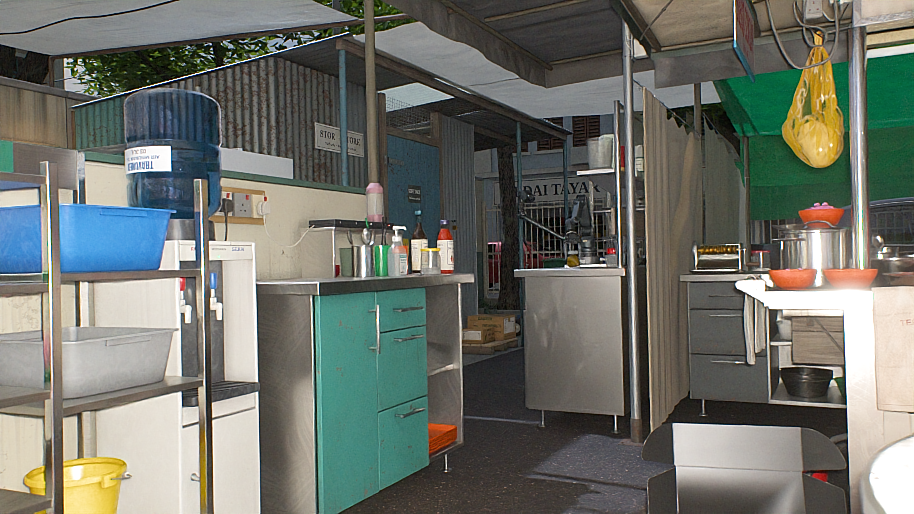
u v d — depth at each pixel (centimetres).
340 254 337.9
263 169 488.0
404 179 681.6
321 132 575.4
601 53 586.2
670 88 669.2
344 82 510.8
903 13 233.3
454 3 460.1
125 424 219.8
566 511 276.1
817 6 250.2
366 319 264.6
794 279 235.4
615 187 390.4
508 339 773.2
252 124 543.5
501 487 306.5
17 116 593.2
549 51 572.2
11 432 204.5
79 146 625.5
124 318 219.7
